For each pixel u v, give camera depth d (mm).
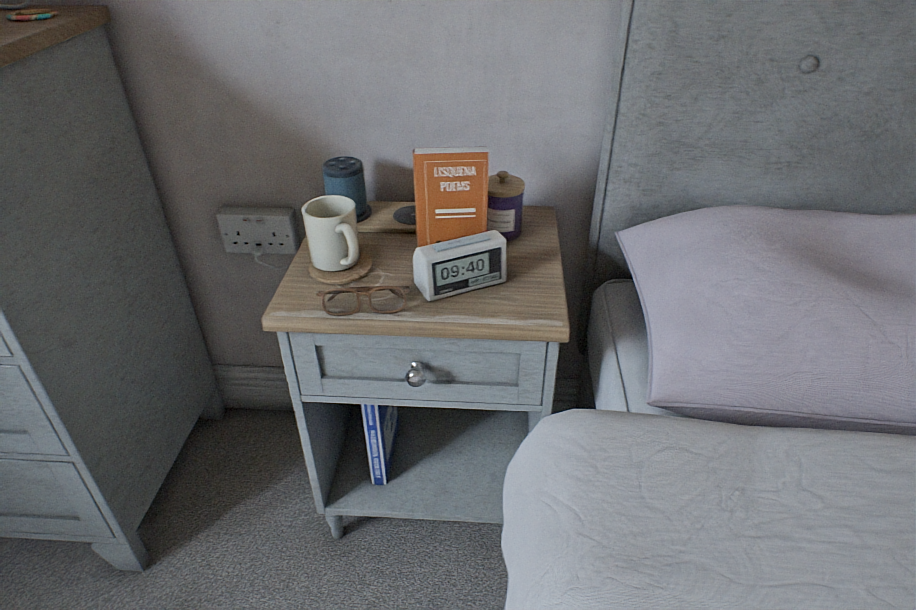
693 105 981
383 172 1174
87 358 1015
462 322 883
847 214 946
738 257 824
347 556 1228
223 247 1297
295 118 1123
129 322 1128
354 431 1335
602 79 1048
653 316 863
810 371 725
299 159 1169
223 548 1243
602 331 1045
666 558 526
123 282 1106
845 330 725
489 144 1128
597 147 1118
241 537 1263
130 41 1062
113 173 1067
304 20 1024
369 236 1082
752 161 1025
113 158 1065
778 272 788
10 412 966
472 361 947
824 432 645
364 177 1182
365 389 986
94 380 1035
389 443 1229
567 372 1437
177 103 1121
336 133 1134
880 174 1021
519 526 619
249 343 1449
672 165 1040
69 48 948
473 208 978
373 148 1147
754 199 1062
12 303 853
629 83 971
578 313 1336
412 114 1104
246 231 1227
